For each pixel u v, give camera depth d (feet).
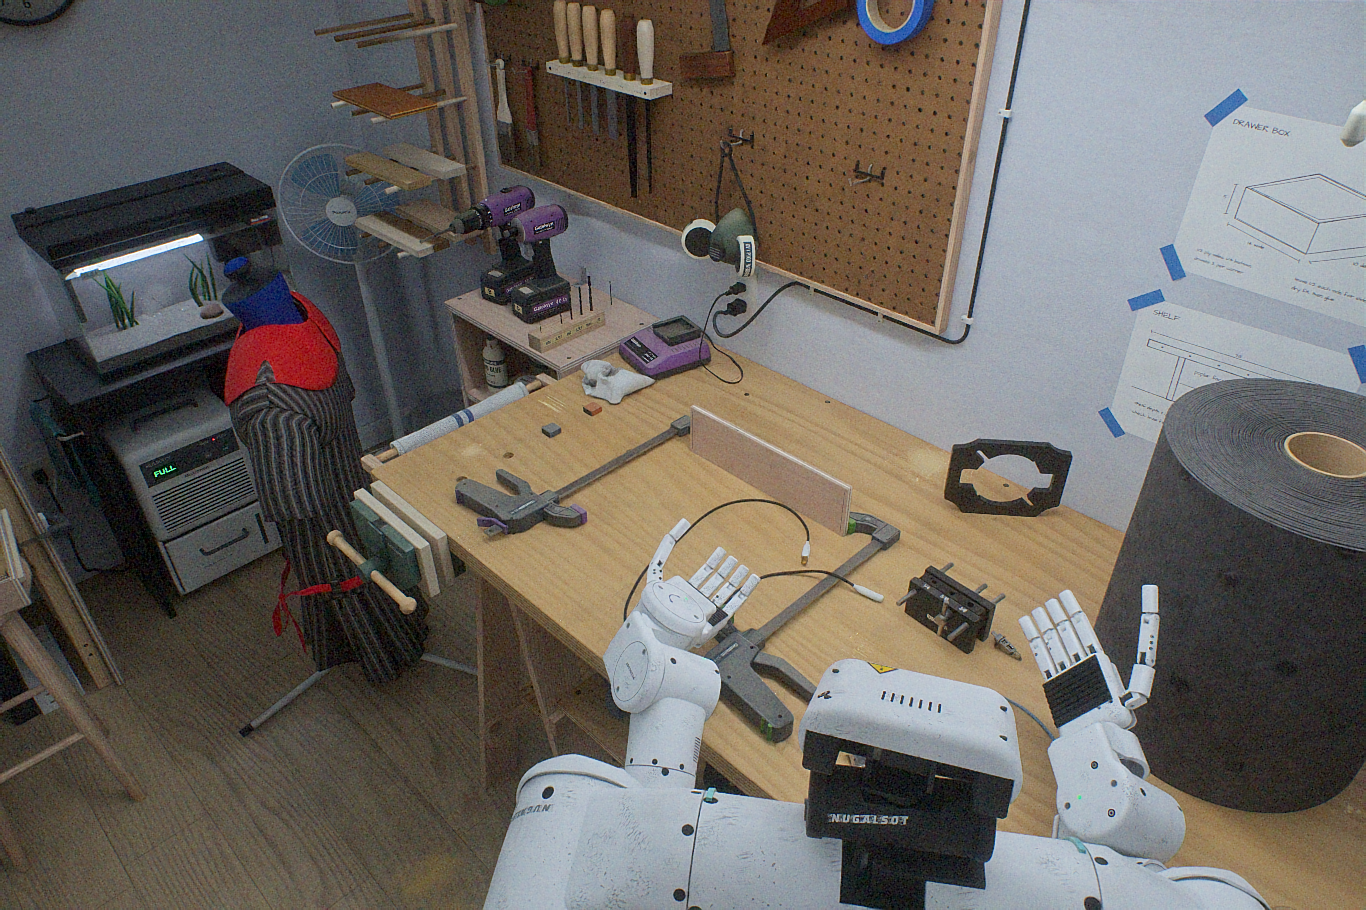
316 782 7.074
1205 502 3.158
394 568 5.174
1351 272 3.721
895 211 5.033
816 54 4.989
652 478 5.383
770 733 3.872
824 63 4.962
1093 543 4.870
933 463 5.453
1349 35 3.419
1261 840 3.511
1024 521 5.022
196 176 7.844
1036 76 4.282
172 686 7.851
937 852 1.883
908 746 1.755
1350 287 3.746
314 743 7.361
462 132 7.844
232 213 7.554
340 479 6.577
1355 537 2.922
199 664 8.042
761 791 3.741
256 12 8.012
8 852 6.414
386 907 6.280
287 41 8.282
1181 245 4.138
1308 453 3.414
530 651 5.233
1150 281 4.302
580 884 2.057
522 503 5.050
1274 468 3.214
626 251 6.948
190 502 8.226
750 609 4.526
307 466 5.896
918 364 5.453
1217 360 4.233
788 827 2.023
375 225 7.840
